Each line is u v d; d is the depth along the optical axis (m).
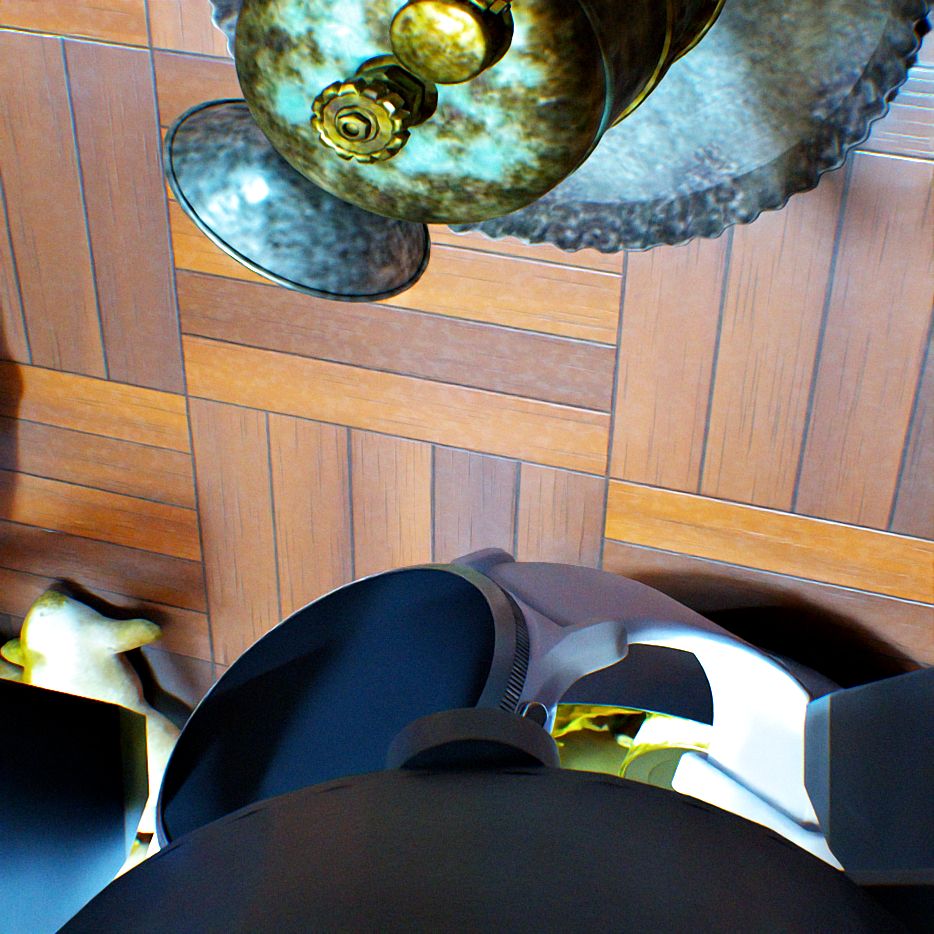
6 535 0.627
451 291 0.504
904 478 0.493
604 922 0.083
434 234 0.494
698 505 0.521
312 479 0.564
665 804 0.104
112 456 0.587
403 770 0.107
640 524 0.533
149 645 0.638
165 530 0.600
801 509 0.510
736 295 0.475
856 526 0.508
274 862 0.095
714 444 0.507
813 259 0.462
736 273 0.471
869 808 0.183
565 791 0.103
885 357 0.472
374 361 0.528
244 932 0.085
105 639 0.616
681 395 0.500
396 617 0.200
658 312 0.486
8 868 0.166
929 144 0.433
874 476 0.496
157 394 0.564
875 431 0.487
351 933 0.082
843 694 0.189
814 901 0.097
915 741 0.171
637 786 0.107
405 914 0.083
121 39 0.489
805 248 0.461
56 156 0.520
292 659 0.206
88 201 0.526
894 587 0.517
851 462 0.495
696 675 0.486
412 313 0.513
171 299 0.538
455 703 0.184
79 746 0.182
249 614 0.611
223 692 0.211
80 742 0.183
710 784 0.225
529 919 0.082
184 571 0.609
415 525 0.562
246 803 0.191
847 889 0.104
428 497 0.553
